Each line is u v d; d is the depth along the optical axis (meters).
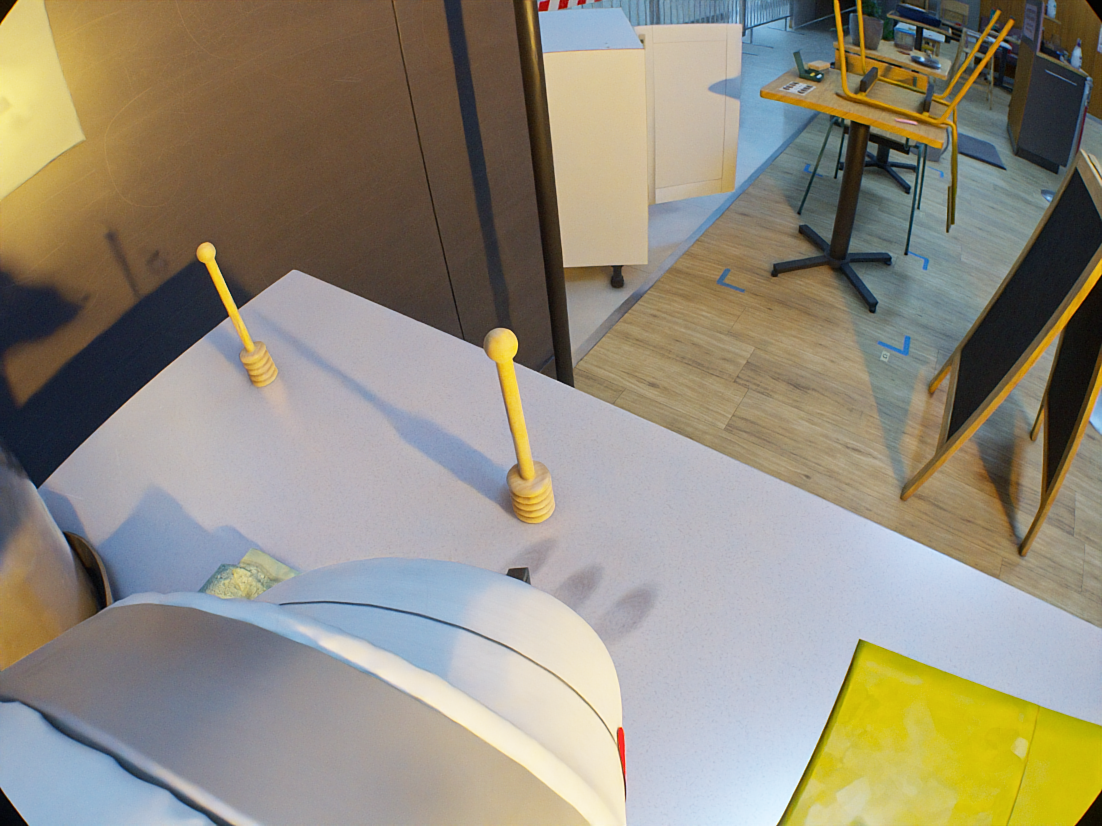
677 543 0.268
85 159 0.524
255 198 0.783
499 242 1.328
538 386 0.348
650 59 1.853
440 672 0.060
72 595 0.206
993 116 3.831
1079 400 0.934
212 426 0.350
